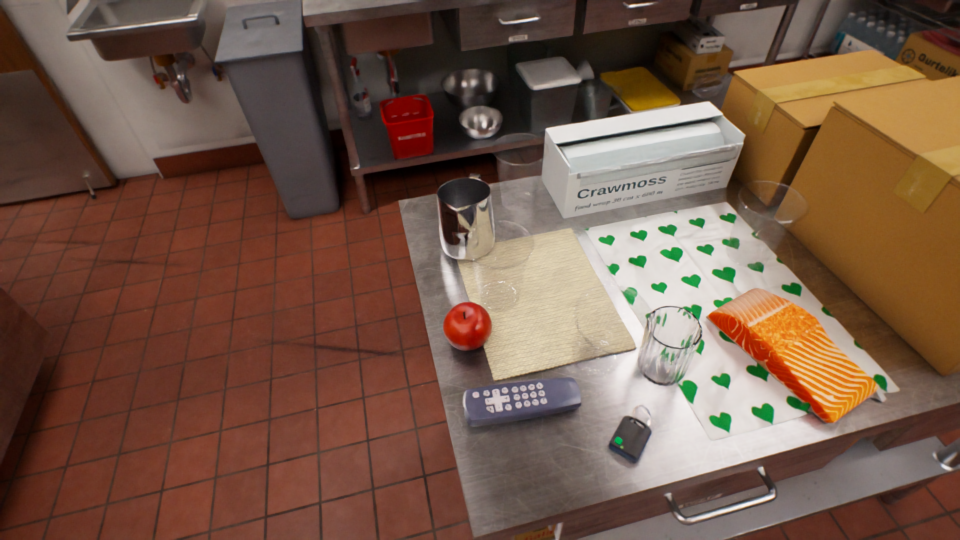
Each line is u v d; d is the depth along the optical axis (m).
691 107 0.963
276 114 1.949
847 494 1.185
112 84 2.230
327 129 2.420
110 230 2.325
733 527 1.145
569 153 0.899
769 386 0.681
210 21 2.151
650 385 0.690
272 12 2.039
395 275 2.069
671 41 2.509
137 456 1.579
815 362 0.672
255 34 1.892
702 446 0.629
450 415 0.670
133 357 1.836
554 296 0.797
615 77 2.569
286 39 1.850
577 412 0.666
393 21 1.873
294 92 1.904
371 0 1.732
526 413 0.646
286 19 1.983
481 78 2.511
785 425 0.644
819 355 0.679
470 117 2.319
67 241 2.283
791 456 0.648
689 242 0.874
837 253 0.799
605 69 2.687
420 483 1.491
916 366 0.696
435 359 0.730
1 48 2.021
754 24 2.787
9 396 1.512
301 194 2.240
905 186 0.674
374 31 1.882
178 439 1.613
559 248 0.870
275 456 1.563
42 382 1.776
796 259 0.840
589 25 1.929
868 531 1.363
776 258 0.841
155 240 2.267
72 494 1.505
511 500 0.593
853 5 2.854
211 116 2.431
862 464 1.231
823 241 0.820
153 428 1.642
